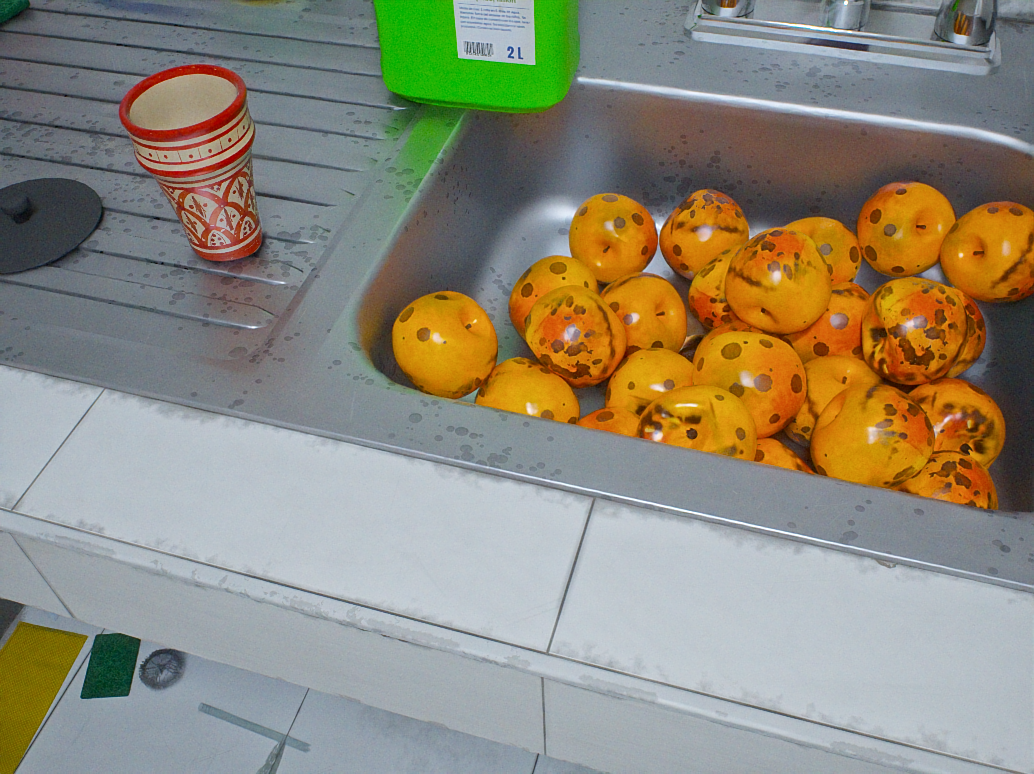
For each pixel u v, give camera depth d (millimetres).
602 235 805
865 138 787
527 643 480
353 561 516
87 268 685
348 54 873
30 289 672
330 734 1294
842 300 731
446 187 765
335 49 880
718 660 471
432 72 775
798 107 789
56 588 590
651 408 618
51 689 1347
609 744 515
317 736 1293
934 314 654
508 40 738
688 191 870
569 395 691
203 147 596
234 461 564
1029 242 697
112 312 653
